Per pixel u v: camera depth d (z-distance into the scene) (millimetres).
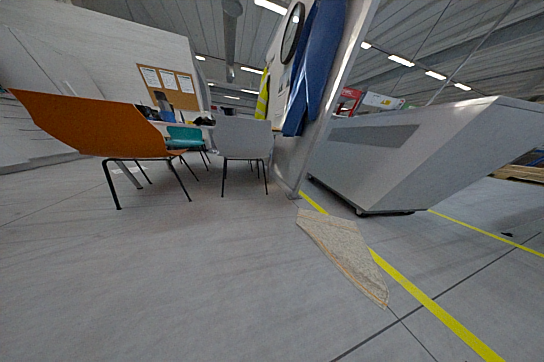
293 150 1000
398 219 902
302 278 476
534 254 683
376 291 451
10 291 378
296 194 1064
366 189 793
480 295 468
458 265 582
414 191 700
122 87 1970
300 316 375
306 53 556
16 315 334
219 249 565
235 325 347
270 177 1559
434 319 392
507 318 409
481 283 511
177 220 718
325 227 755
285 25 953
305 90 630
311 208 951
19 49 1208
